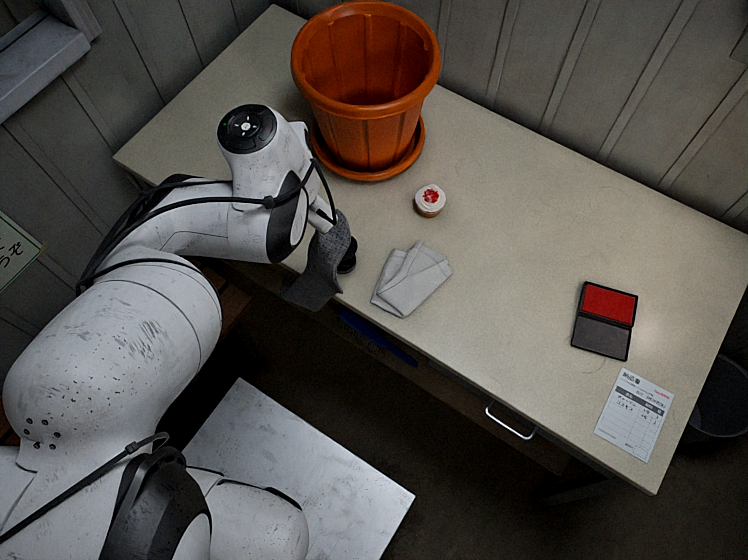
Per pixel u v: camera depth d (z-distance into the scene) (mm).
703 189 1251
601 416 1087
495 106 1412
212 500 670
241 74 1452
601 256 1231
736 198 1221
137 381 395
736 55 896
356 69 1310
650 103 1158
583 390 1109
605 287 1185
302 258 1232
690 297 1191
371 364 1896
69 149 1278
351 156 1252
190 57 1450
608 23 1076
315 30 1173
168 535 363
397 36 1221
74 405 368
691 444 1786
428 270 1200
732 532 1682
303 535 680
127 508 361
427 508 1709
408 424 1813
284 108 1406
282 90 1430
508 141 1361
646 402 1098
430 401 1844
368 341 1706
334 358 1905
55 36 1122
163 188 669
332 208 801
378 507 1022
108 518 359
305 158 742
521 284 1204
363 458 1770
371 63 1298
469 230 1259
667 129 1183
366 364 1896
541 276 1212
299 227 697
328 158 1338
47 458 378
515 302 1187
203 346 468
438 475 1748
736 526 1689
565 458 1588
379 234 1256
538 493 1726
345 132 1161
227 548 645
